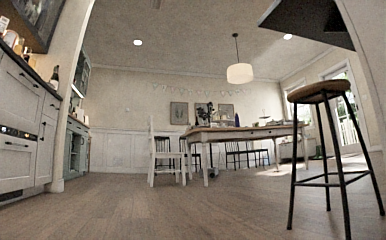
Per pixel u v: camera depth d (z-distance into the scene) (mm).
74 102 3419
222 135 2633
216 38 4047
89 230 745
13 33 881
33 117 1187
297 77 5745
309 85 820
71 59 1918
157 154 2489
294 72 5857
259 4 3149
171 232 835
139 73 5062
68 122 2274
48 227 666
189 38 3989
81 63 3297
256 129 2822
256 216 1022
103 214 1035
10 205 796
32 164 1109
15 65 932
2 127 804
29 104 1131
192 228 895
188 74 5514
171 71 5347
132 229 841
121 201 1442
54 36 1929
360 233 536
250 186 2094
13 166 875
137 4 2968
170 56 4631
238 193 1767
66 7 2105
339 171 632
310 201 1139
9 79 883
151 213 1159
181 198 1662
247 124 5555
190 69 5363
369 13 393
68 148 2259
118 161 4069
